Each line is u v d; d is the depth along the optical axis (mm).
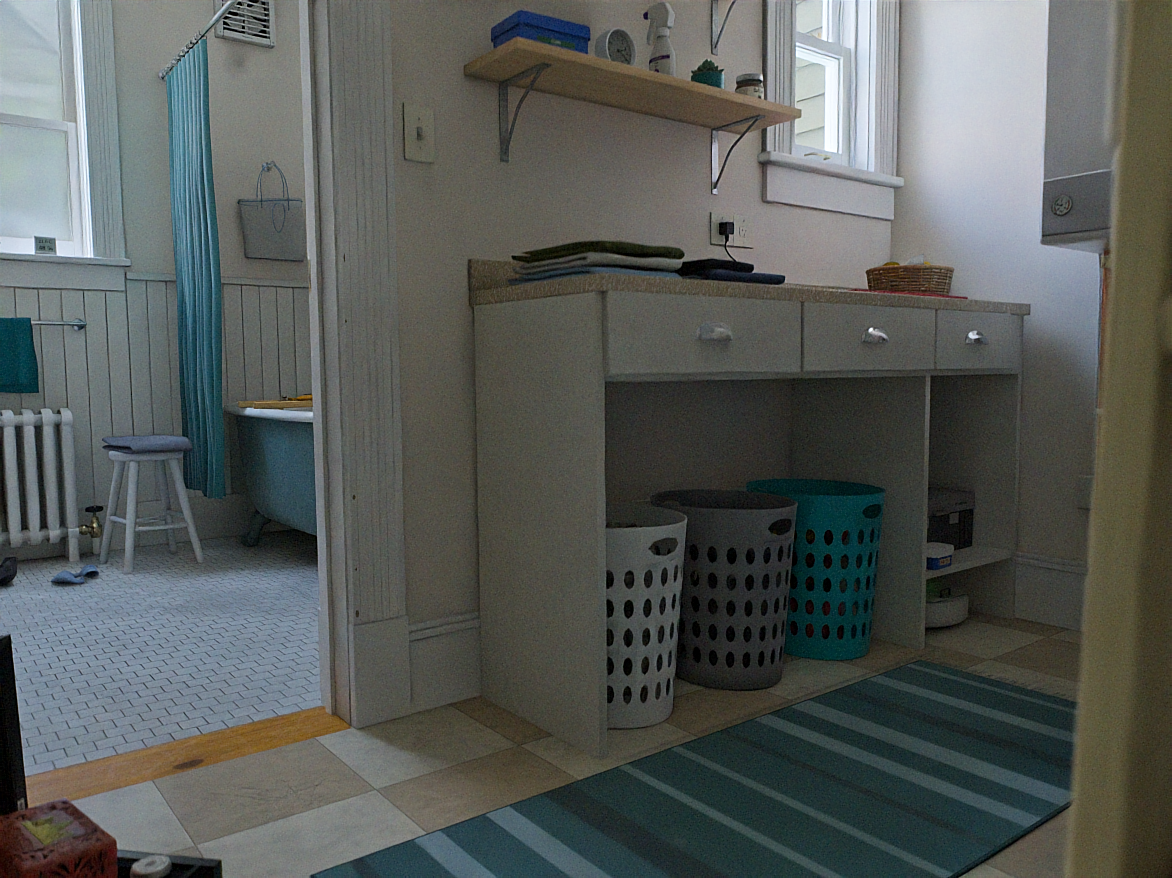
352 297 1808
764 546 2004
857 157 2839
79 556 3586
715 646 2053
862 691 2031
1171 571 357
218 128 3961
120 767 1679
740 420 2535
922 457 2304
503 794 1568
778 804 1509
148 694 2074
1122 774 344
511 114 2025
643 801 1525
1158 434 342
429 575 1968
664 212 2318
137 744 1795
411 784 1609
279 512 3397
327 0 1759
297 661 2301
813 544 2229
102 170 3683
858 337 2075
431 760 1708
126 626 2636
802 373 1992
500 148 2009
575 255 1755
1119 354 347
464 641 2012
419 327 1919
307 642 2462
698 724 1867
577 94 2087
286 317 4178
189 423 3708
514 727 1861
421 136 1872
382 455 1864
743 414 2541
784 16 2520
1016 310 2496
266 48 4064
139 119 3770
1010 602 2619
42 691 2101
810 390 2571
